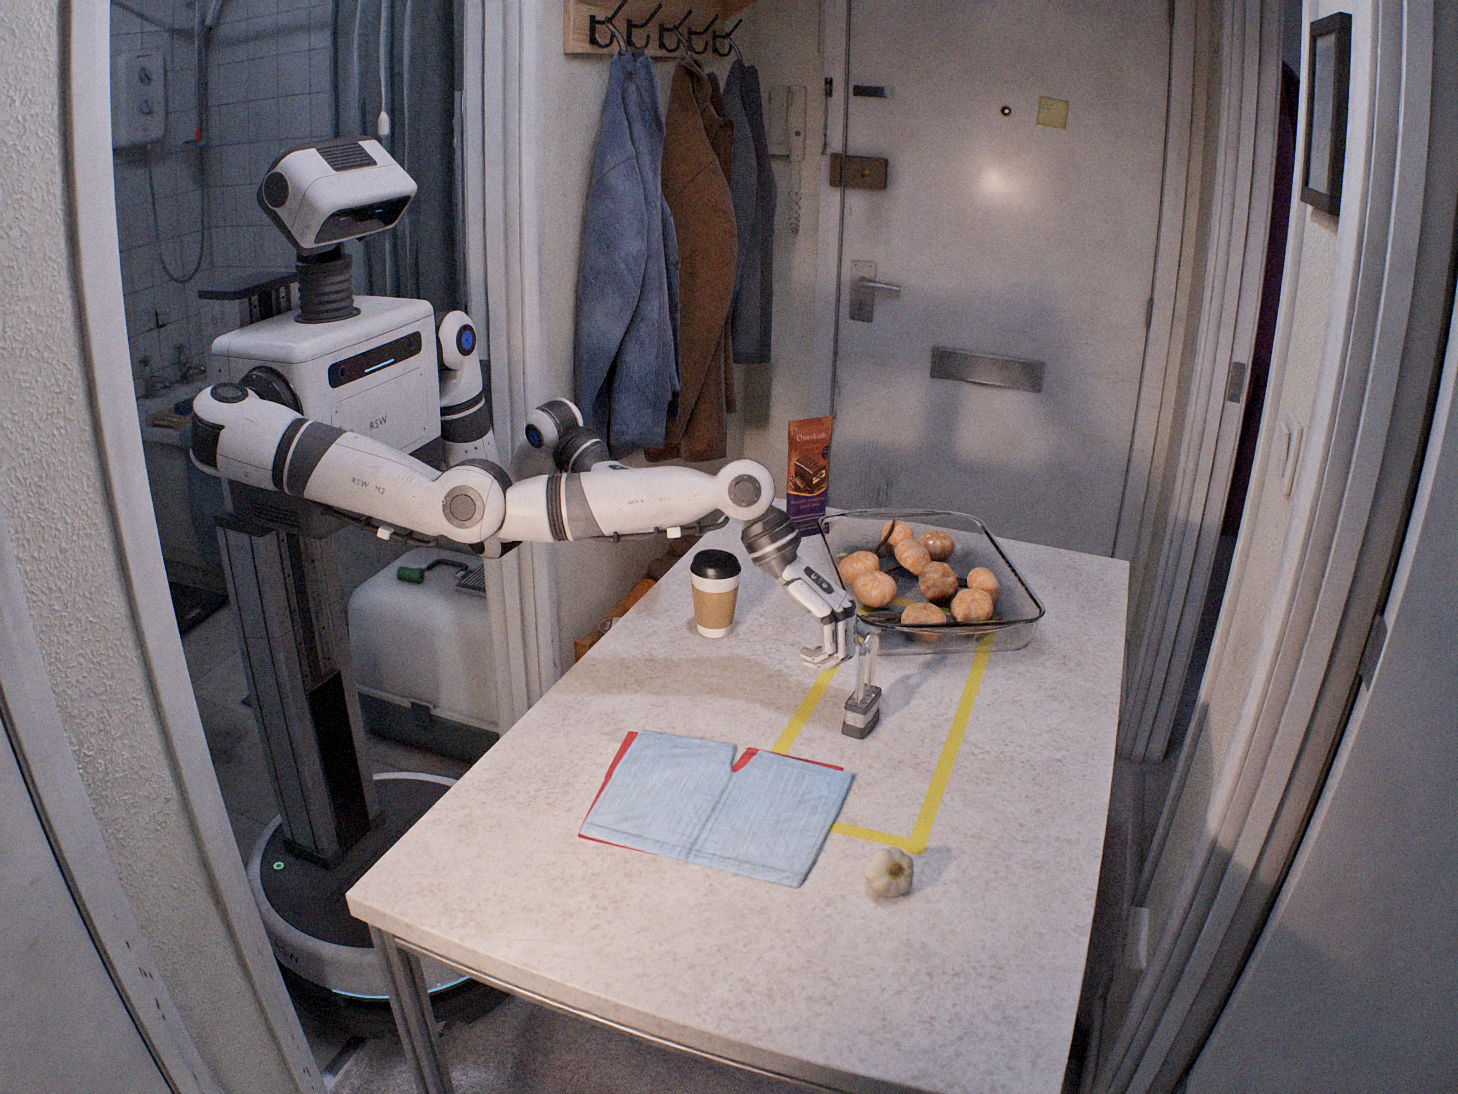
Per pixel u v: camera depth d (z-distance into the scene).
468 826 1.040
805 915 0.937
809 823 1.054
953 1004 0.830
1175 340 2.529
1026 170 2.502
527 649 2.046
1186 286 2.463
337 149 1.233
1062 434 2.745
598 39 1.778
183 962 1.161
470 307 1.797
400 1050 1.656
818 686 1.301
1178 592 2.268
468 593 2.375
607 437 2.063
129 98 2.840
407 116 2.390
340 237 1.250
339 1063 1.606
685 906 0.947
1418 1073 1.107
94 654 0.993
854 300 2.806
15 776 0.892
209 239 3.496
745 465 1.160
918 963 0.877
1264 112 1.803
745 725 1.222
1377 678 0.952
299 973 1.590
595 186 1.808
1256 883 1.150
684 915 0.936
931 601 1.486
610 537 1.185
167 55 3.038
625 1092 1.610
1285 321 1.180
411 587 2.394
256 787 2.311
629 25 1.872
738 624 1.440
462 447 1.611
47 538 0.911
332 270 1.292
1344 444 0.927
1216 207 1.934
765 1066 0.802
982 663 1.352
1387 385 0.876
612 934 0.910
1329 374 0.924
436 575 2.452
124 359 0.960
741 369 2.957
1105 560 1.643
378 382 1.348
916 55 2.479
